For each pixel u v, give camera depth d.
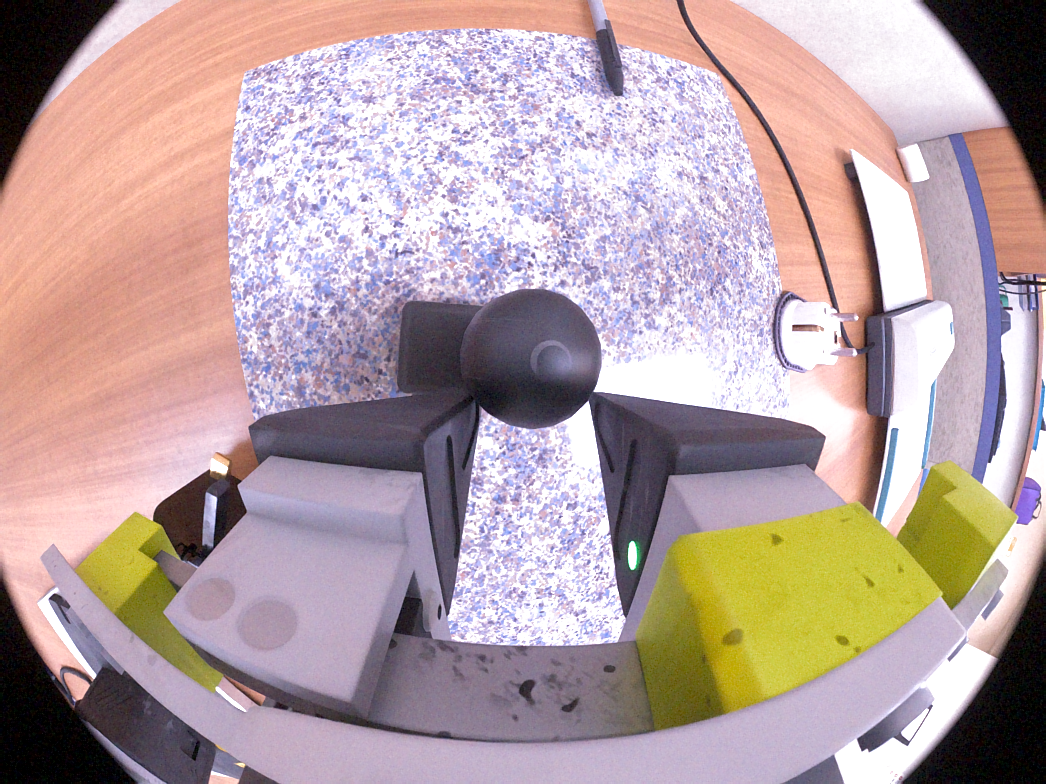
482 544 0.135
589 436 0.141
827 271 0.177
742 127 0.153
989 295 0.208
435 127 0.113
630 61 0.129
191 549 0.064
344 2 0.090
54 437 0.068
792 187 0.168
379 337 0.117
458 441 0.064
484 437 0.130
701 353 0.153
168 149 0.080
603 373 0.140
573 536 0.145
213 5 0.061
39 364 0.061
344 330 0.114
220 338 0.102
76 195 0.059
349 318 0.114
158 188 0.082
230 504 0.091
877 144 0.228
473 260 0.123
